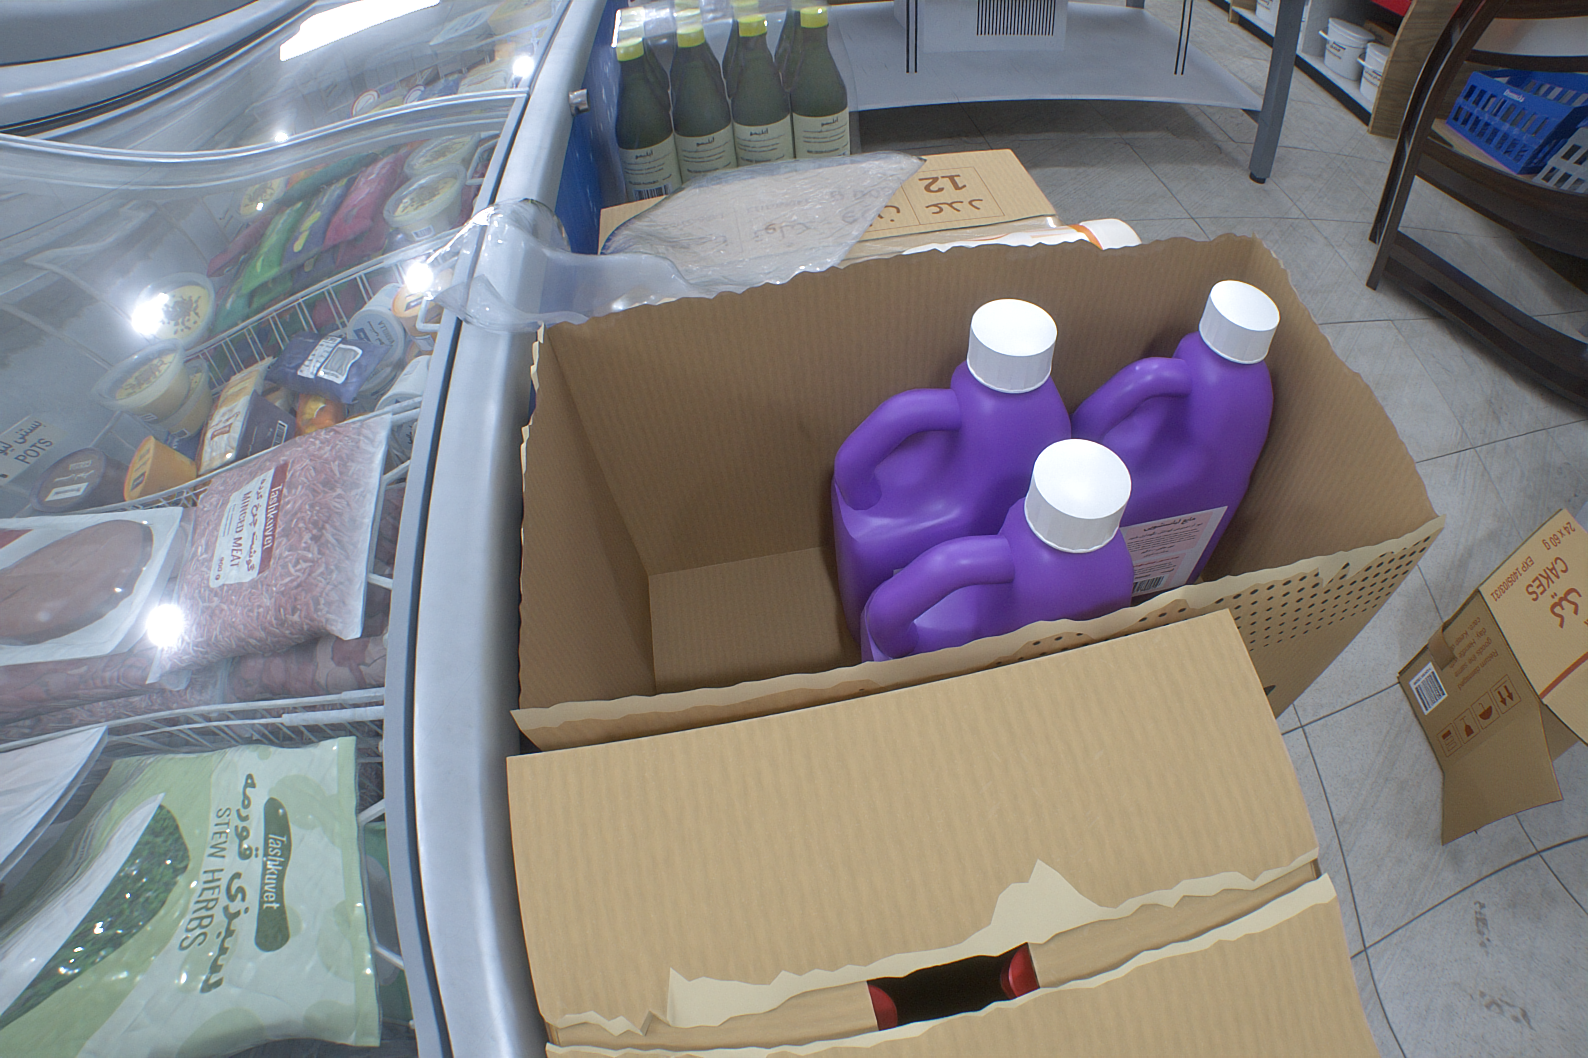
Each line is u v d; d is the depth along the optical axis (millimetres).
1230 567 615
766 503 637
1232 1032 212
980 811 275
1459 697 925
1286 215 1827
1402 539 353
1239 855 258
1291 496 514
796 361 522
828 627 651
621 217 727
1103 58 1853
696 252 685
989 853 266
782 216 712
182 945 269
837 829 273
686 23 798
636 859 266
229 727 480
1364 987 797
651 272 672
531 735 323
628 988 237
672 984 240
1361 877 905
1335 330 1563
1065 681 303
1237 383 468
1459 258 1811
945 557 405
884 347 527
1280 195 1887
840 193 731
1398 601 1171
